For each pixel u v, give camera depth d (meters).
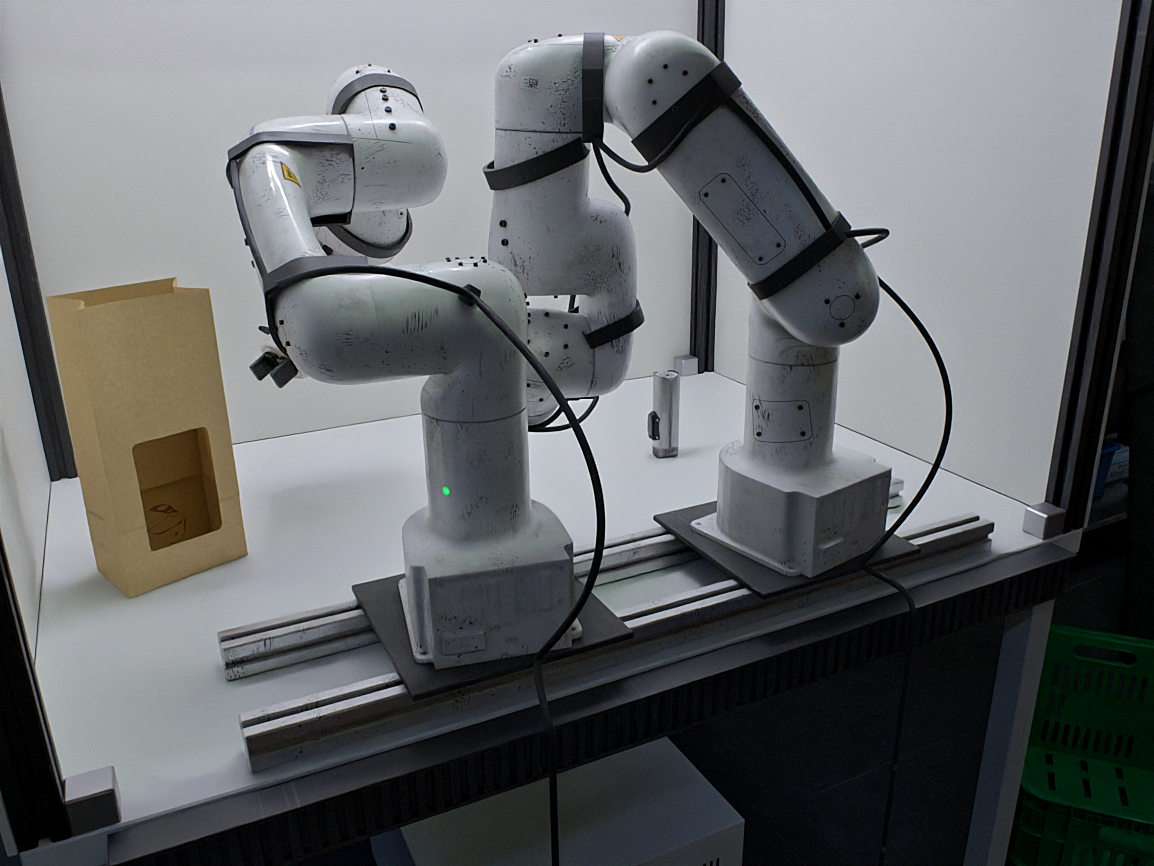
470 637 0.676
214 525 0.983
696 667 0.747
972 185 1.013
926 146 1.061
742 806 1.508
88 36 1.040
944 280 1.070
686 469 1.134
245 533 0.988
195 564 0.901
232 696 0.716
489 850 1.137
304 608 0.840
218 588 0.877
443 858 1.126
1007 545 0.927
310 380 1.269
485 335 0.651
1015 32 0.934
